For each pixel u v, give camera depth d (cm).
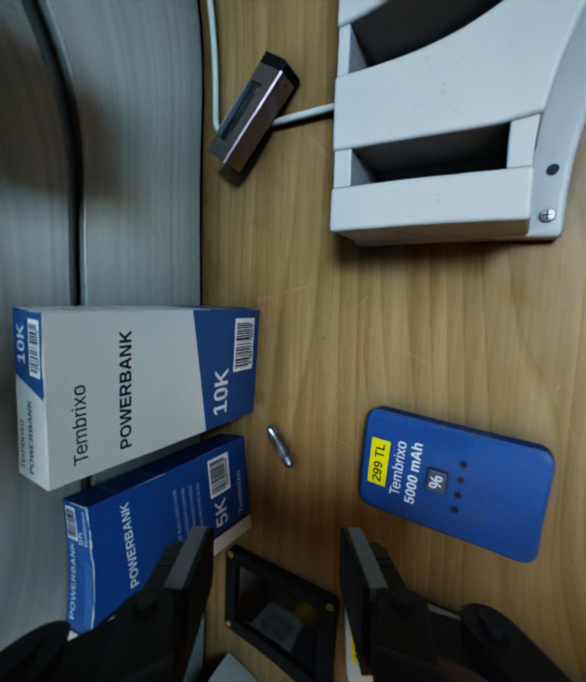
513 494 18.1
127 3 22.5
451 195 15.0
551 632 19.2
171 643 7.3
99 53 21.0
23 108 18.3
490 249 18.8
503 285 18.7
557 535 18.4
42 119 18.8
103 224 21.9
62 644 7.6
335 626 25.5
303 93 23.4
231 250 27.7
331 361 24.2
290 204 24.7
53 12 19.7
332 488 25.1
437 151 16.8
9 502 19.0
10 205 17.8
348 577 11.3
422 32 17.1
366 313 22.6
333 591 25.8
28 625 21.1
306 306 24.8
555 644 19.2
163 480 22.3
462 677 7.8
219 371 24.1
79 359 16.1
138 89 22.8
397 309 21.6
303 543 26.8
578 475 17.7
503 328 18.8
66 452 16.1
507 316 18.7
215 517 25.9
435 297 20.4
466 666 7.8
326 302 24.0
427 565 22.1
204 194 28.6
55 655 7.5
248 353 26.4
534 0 13.3
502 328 18.9
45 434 15.3
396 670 6.4
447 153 16.9
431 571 22.0
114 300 23.0
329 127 22.7
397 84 15.6
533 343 18.2
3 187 17.6
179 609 8.8
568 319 17.3
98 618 18.7
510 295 18.5
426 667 6.5
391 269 21.6
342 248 23.0
